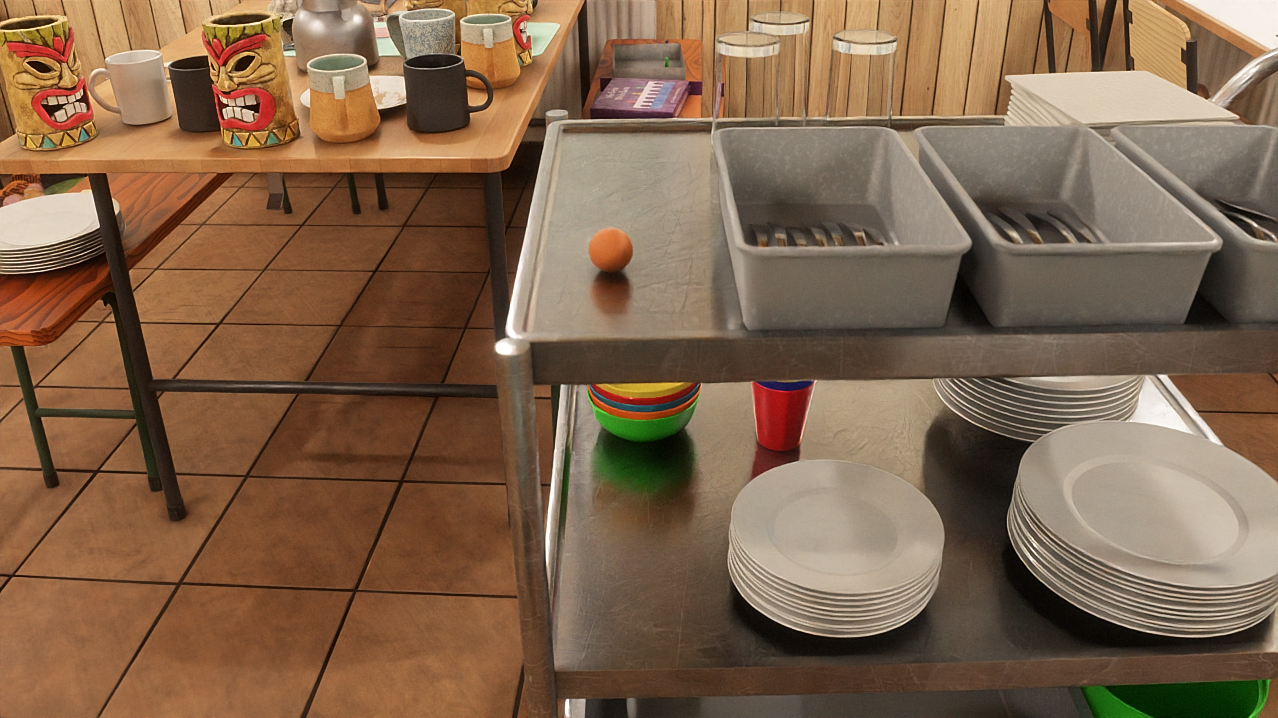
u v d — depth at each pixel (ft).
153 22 10.866
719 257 2.832
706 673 2.925
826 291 2.390
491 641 5.453
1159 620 2.927
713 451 3.851
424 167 4.640
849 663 2.922
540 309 2.584
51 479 6.580
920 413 4.051
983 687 2.971
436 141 4.803
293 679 5.232
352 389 5.878
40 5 10.827
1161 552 3.033
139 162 4.685
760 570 2.995
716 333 2.416
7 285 5.687
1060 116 3.237
